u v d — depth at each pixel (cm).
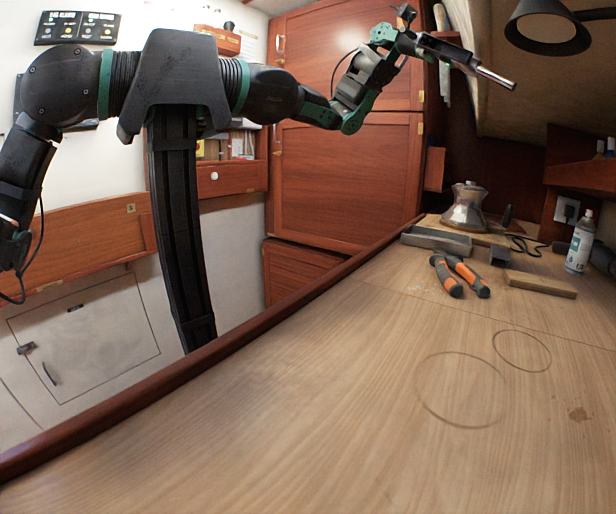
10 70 25.5
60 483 6.2
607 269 34.1
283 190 121.7
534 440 10.3
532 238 65.1
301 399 16.5
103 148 63.7
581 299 27.4
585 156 44.3
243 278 137.2
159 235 33.0
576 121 38.5
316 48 86.8
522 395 14.4
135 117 22.3
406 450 12.1
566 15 6.2
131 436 11.4
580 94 25.0
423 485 9.6
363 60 40.6
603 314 22.5
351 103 47.6
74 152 55.7
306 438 13.4
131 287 85.5
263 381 17.9
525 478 7.9
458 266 36.8
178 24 64.3
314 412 15.4
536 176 90.0
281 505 9.0
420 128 77.2
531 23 10.0
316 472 11.1
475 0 14.4
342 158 99.1
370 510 8.6
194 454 11.4
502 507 6.8
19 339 47.8
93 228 59.3
